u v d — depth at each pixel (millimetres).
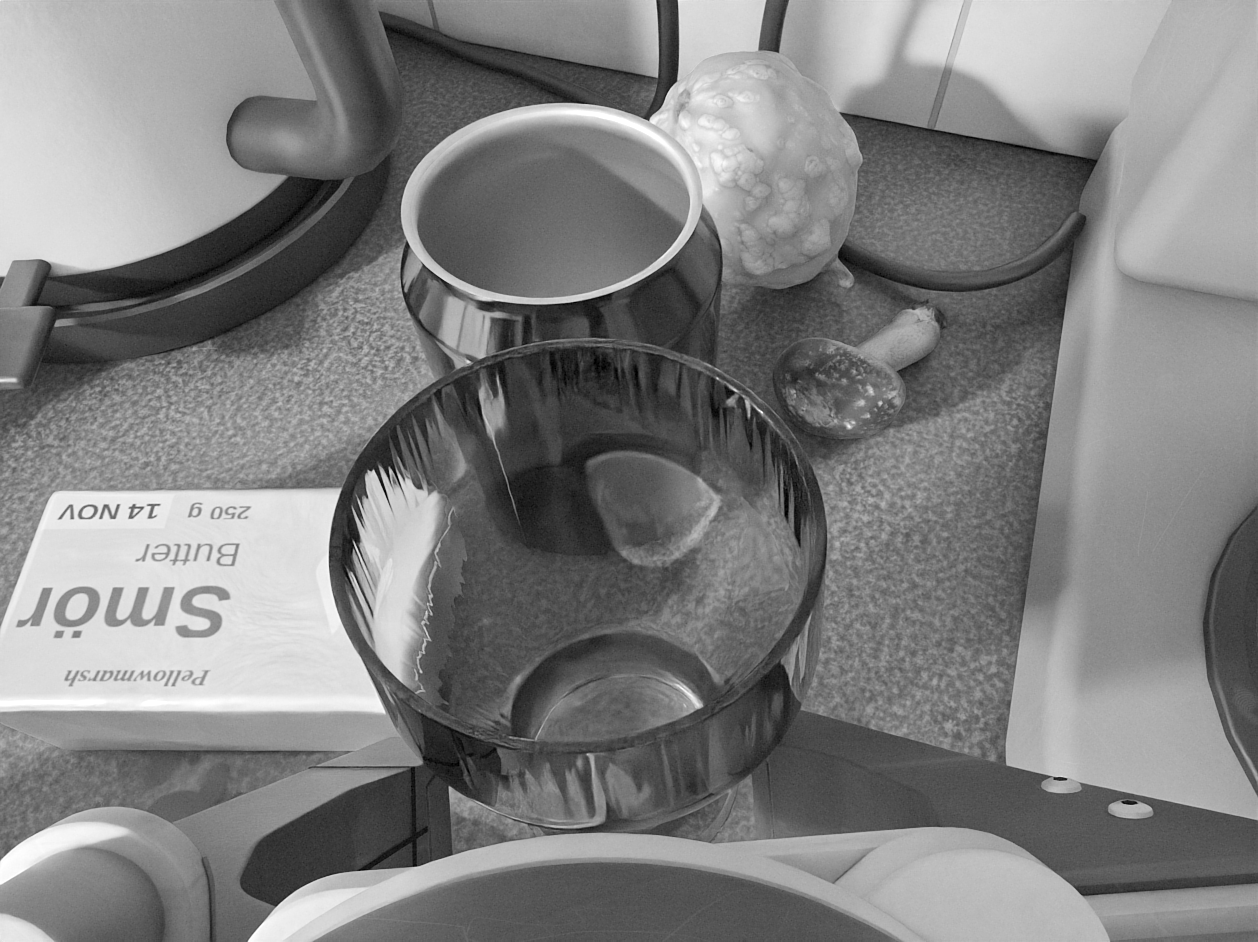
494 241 236
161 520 239
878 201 344
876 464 287
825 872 60
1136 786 196
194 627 223
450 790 243
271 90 299
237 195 304
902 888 56
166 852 74
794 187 272
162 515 240
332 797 121
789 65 286
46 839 74
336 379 313
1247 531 222
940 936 55
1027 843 89
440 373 205
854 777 122
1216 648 207
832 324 315
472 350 187
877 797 116
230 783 246
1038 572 245
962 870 56
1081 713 204
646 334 185
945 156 354
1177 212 237
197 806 243
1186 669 208
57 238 286
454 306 184
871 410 268
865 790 119
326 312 328
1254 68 202
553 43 387
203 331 319
